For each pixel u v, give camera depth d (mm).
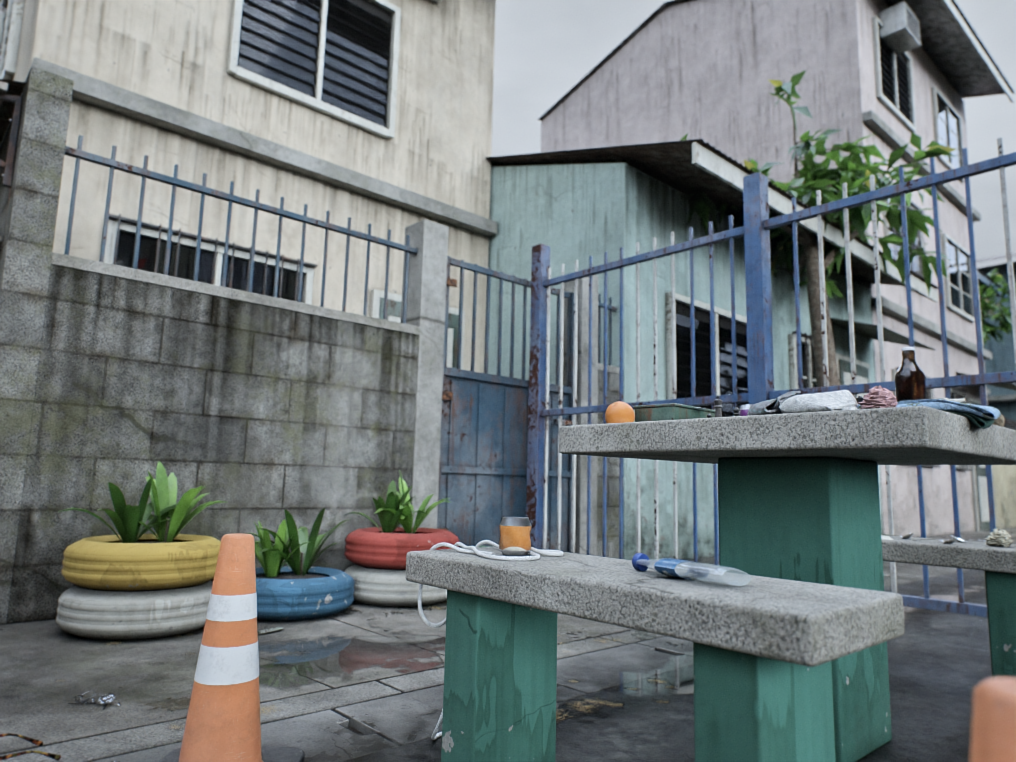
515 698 1349
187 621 2487
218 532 3166
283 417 3424
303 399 3504
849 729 1482
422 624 2807
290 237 5270
